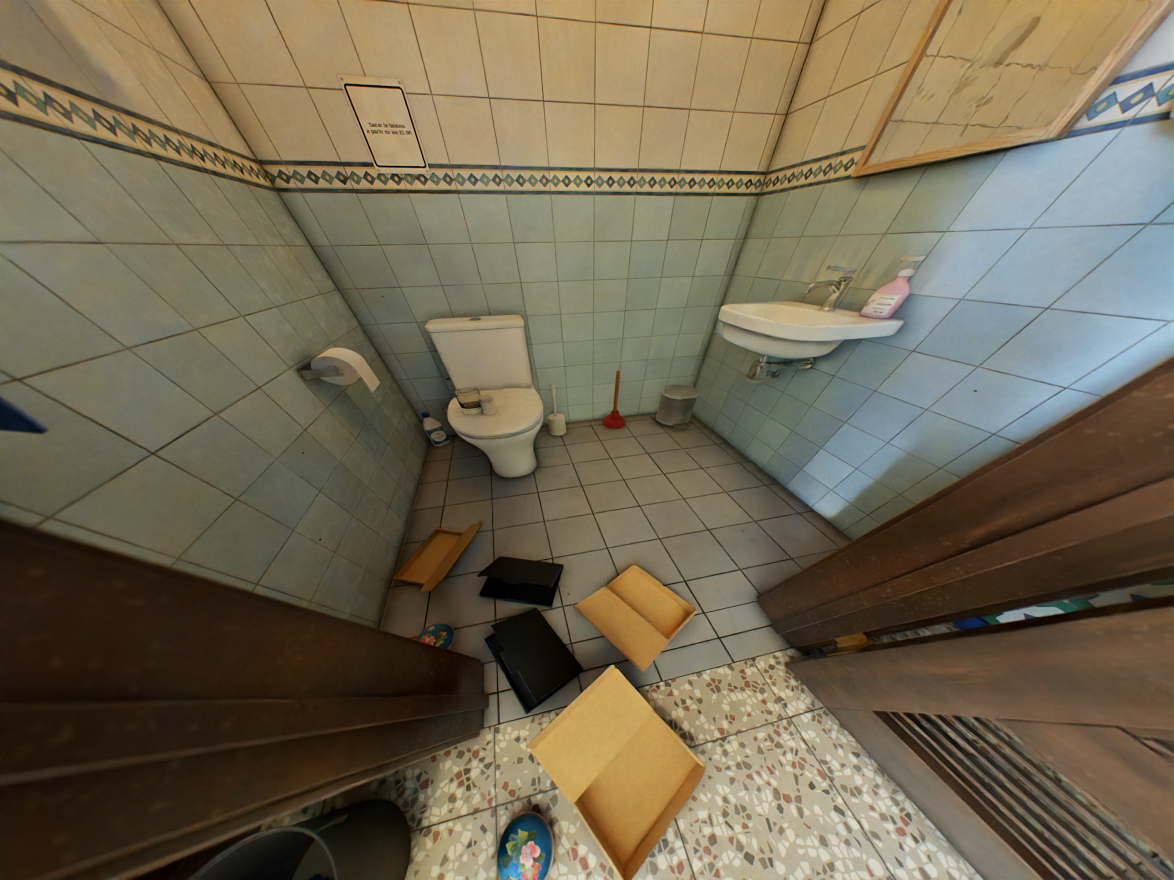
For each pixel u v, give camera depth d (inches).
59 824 5.41
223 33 26.36
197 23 25.80
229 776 7.99
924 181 27.63
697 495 50.46
